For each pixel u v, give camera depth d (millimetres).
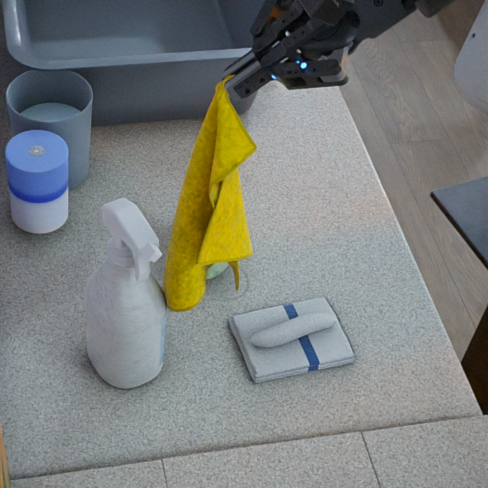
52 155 1215
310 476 1052
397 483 1054
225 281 1270
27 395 1139
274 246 1316
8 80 1496
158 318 1077
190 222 998
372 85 2977
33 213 1250
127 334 1069
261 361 1177
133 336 1074
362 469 1062
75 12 1614
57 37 1568
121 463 1091
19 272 1256
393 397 1173
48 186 1218
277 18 897
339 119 1492
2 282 1244
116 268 1041
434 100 2952
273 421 1140
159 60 1329
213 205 944
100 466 1087
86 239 1300
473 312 2431
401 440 1088
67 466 1084
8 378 1152
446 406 1170
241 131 899
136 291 1049
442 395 1180
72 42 1562
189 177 969
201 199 982
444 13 3246
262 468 1054
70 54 1542
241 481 1042
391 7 832
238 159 903
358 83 2978
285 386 1172
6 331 1195
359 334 1230
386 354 1213
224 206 957
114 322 1061
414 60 3071
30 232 1280
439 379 1195
